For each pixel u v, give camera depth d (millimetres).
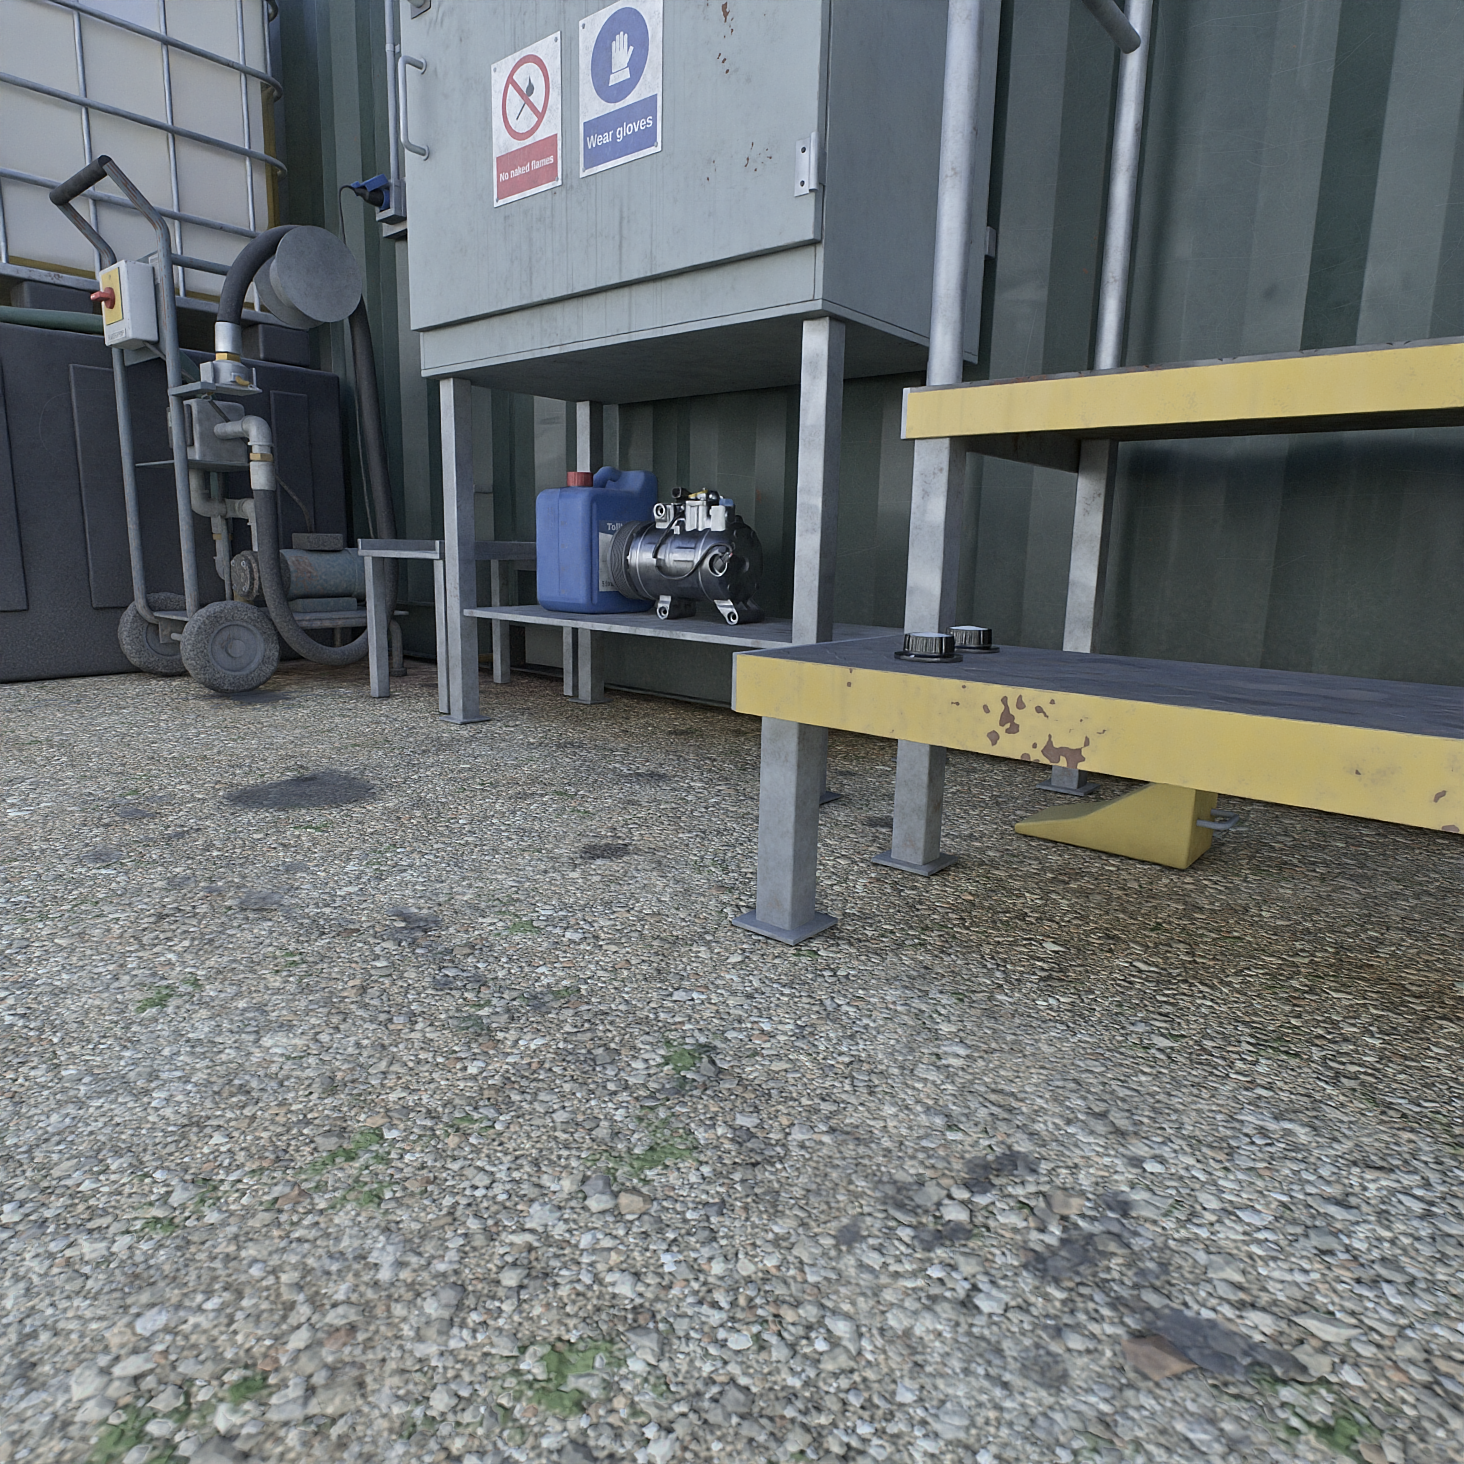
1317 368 724
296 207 2757
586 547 1632
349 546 2788
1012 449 1149
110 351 2172
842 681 734
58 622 2169
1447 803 496
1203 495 1322
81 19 2166
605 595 1679
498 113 1423
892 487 1650
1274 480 1275
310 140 2710
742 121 1145
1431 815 502
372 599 1989
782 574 1824
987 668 738
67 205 1953
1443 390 676
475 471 2372
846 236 1148
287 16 2662
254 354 2563
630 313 1330
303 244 1922
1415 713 569
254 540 2199
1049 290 1434
